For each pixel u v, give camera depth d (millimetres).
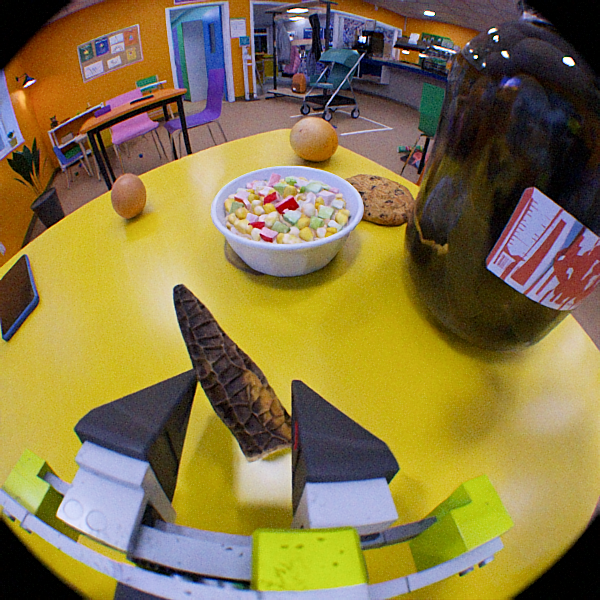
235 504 107
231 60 3173
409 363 160
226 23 2525
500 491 97
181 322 100
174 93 1099
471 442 123
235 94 3765
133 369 153
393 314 184
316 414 86
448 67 4002
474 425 130
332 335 173
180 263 214
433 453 122
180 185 302
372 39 3514
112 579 56
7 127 1091
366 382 153
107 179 1226
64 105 1974
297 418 83
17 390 124
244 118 2908
